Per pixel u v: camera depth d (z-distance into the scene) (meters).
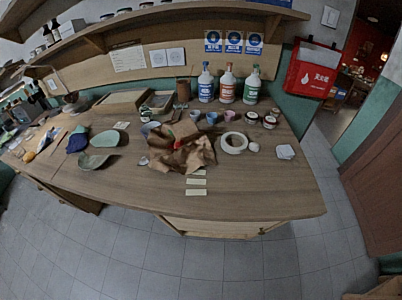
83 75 0.616
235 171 0.357
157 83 0.681
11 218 0.769
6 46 0.353
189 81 0.595
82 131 0.476
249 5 0.283
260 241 0.877
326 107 2.134
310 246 0.779
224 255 0.829
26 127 0.634
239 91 0.677
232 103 0.612
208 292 0.648
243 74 0.589
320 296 0.491
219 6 0.298
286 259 0.750
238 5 0.288
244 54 0.519
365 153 0.845
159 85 0.690
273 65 0.533
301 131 0.812
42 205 0.991
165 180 0.343
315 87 0.538
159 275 0.726
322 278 0.581
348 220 0.842
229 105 0.599
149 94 0.677
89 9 0.369
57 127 0.547
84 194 0.315
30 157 0.379
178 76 0.647
